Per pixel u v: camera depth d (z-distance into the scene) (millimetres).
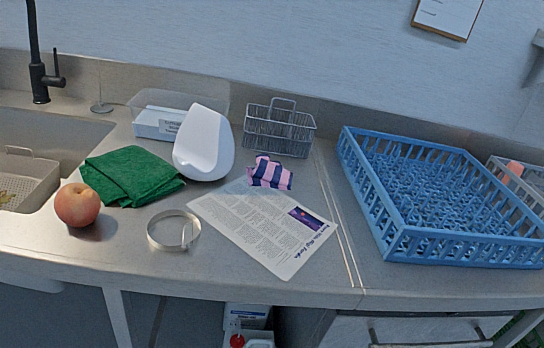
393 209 621
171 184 663
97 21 857
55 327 1129
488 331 831
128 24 871
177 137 704
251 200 702
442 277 617
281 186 778
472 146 1164
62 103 910
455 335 817
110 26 869
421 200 861
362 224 718
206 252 545
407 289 570
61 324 1148
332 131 1092
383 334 768
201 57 944
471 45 964
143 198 611
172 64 950
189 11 867
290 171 856
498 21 919
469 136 1137
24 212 757
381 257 633
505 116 1123
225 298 513
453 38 928
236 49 938
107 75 928
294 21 902
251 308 1221
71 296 1266
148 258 505
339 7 886
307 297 525
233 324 1283
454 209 854
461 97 1070
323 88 1026
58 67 844
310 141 907
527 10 896
